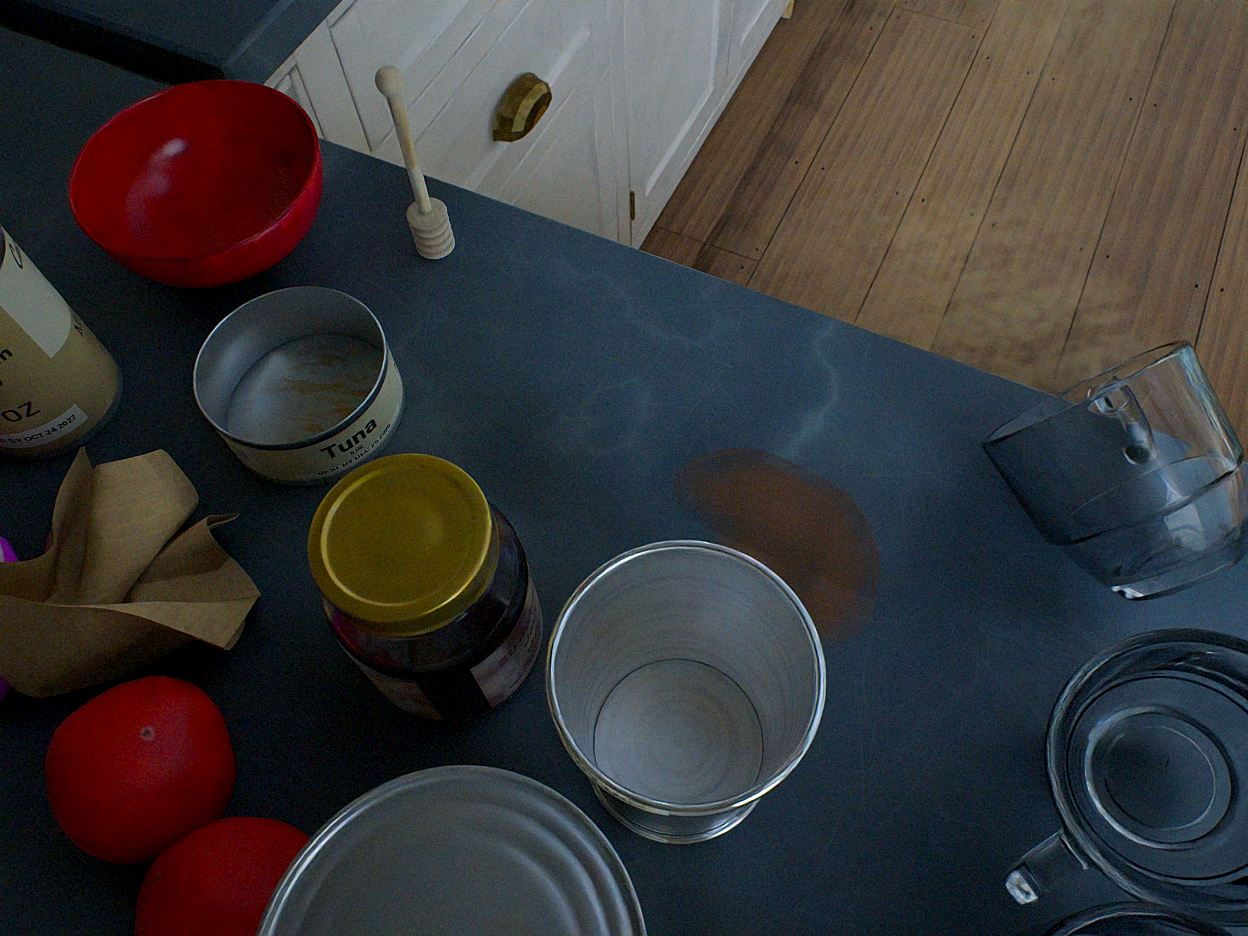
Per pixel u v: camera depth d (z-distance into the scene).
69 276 0.501
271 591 0.413
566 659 0.305
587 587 0.301
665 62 1.375
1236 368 1.534
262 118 0.503
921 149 1.785
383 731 0.382
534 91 0.975
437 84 0.847
